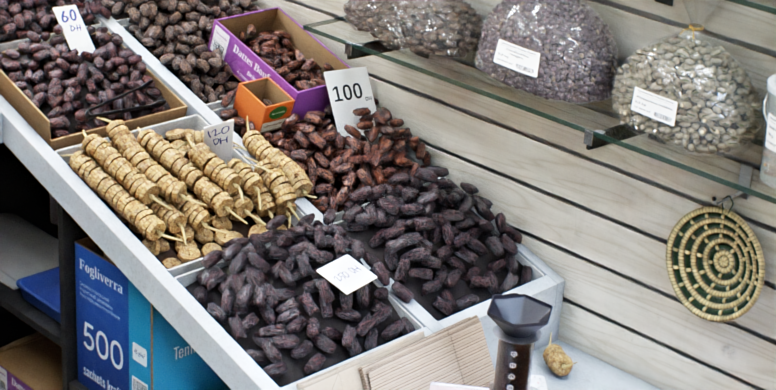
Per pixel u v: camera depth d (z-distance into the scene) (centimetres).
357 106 333.8
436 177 315.4
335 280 280.9
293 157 317.5
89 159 295.4
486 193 322.6
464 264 305.5
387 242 296.7
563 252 310.8
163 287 277.1
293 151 318.0
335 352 278.9
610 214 299.4
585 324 310.8
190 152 300.5
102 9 342.4
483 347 289.5
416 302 293.0
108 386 308.5
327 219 299.3
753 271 271.1
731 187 250.4
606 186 298.5
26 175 374.9
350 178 311.8
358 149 320.6
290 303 278.0
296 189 307.1
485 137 319.1
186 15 345.1
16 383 339.4
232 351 267.9
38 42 322.1
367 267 297.5
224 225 297.9
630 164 292.9
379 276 288.9
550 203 310.2
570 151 304.6
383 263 299.9
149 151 305.6
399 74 333.4
